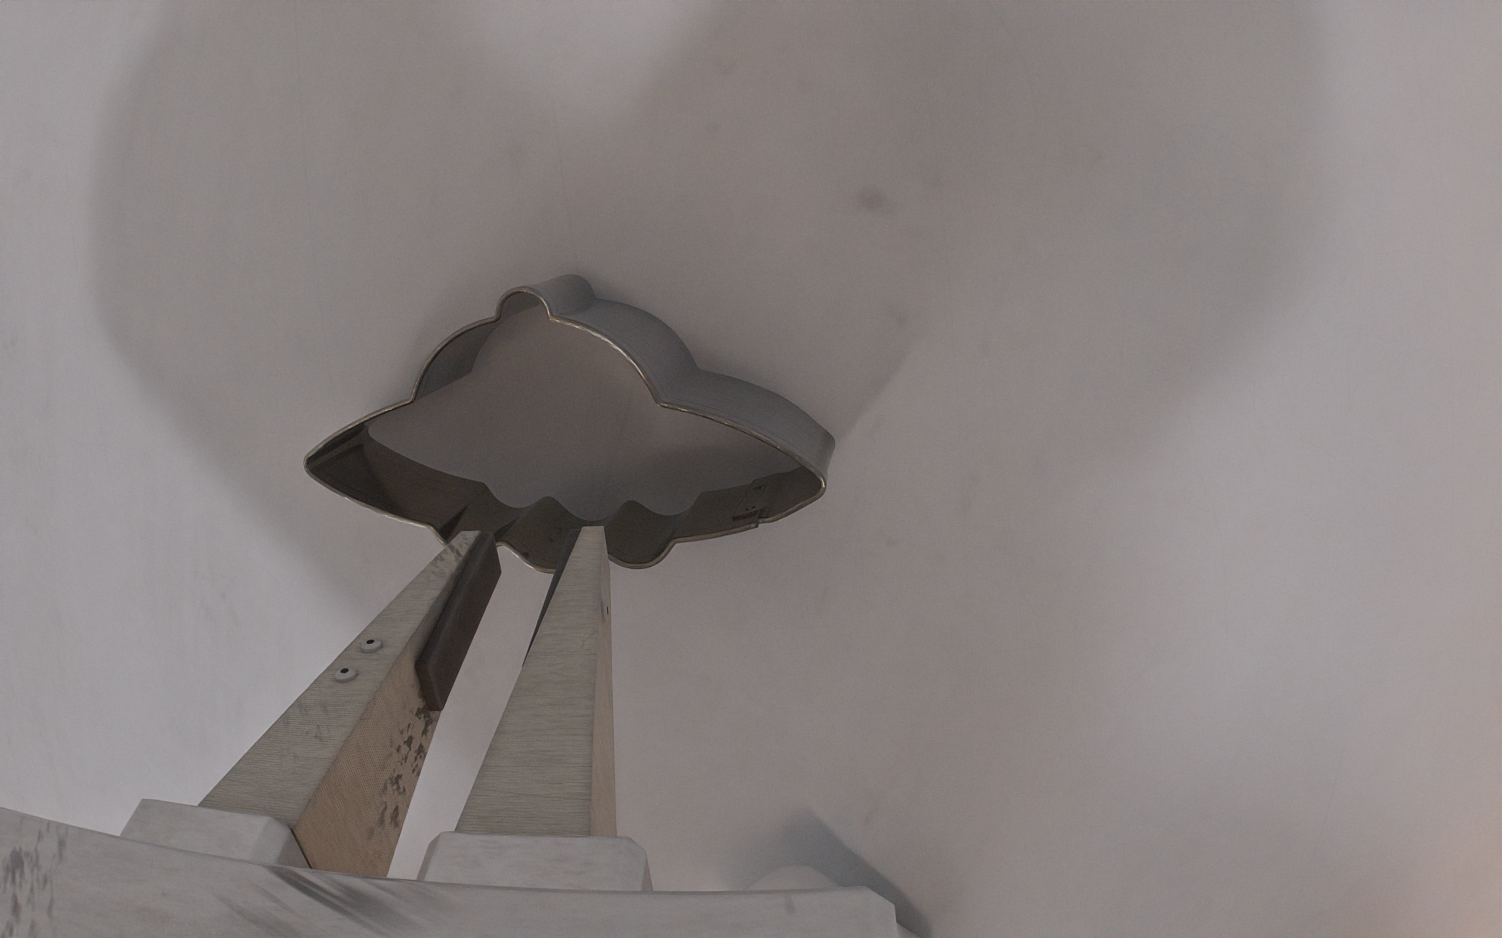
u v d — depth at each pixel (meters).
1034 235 0.160
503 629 0.206
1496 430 0.147
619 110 0.168
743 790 0.207
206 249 0.194
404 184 0.180
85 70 0.187
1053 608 0.180
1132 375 0.163
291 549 0.213
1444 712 0.167
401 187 0.180
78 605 0.239
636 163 0.170
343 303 0.191
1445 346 0.146
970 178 0.159
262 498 0.210
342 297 0.190
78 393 0.215
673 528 0.180
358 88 0.176
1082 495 0.172
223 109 0.183
